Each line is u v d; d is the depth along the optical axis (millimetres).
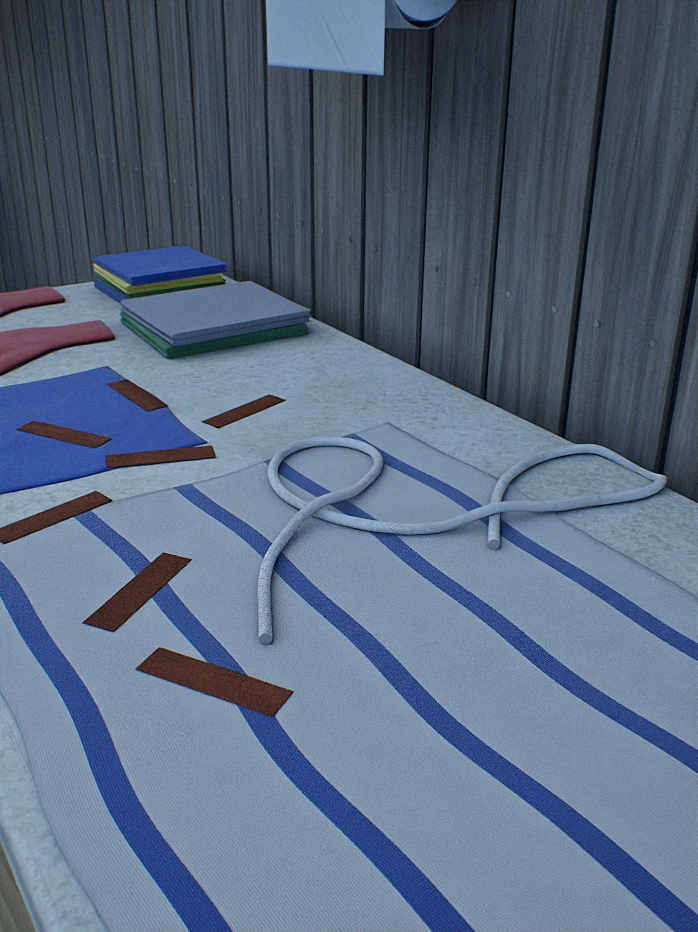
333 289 1275
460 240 1026
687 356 808
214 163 1489
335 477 827
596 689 568
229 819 473
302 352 1138
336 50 922
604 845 461
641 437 874
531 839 464
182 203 1631
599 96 825
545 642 611
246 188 1418
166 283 1304
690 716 547
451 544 724
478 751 519
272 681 572
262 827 469
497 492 783
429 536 735
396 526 733
